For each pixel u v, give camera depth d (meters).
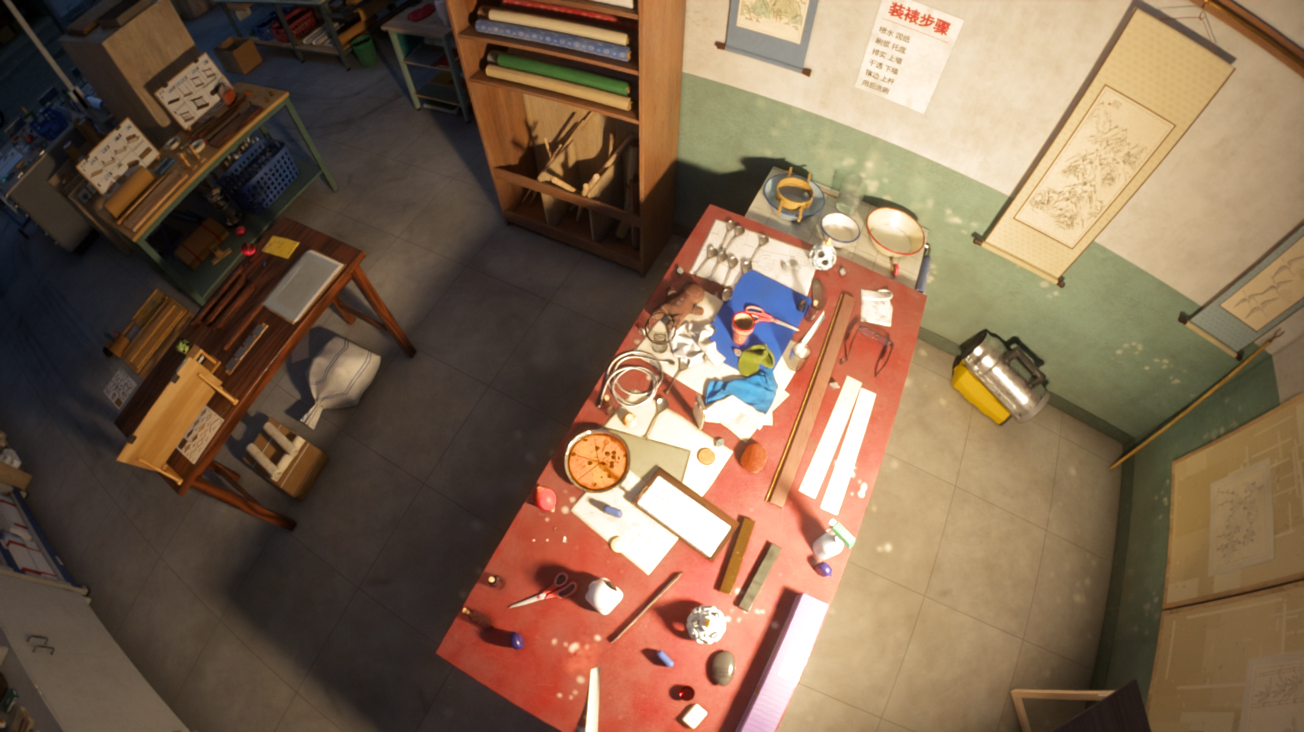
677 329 1.919
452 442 2.613
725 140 2.442
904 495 2.483
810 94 2.022
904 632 2.195
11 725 1.180
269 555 2.333
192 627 2.145
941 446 2.593
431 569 2.335
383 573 2.319
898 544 2.377
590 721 1.380
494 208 3.315
